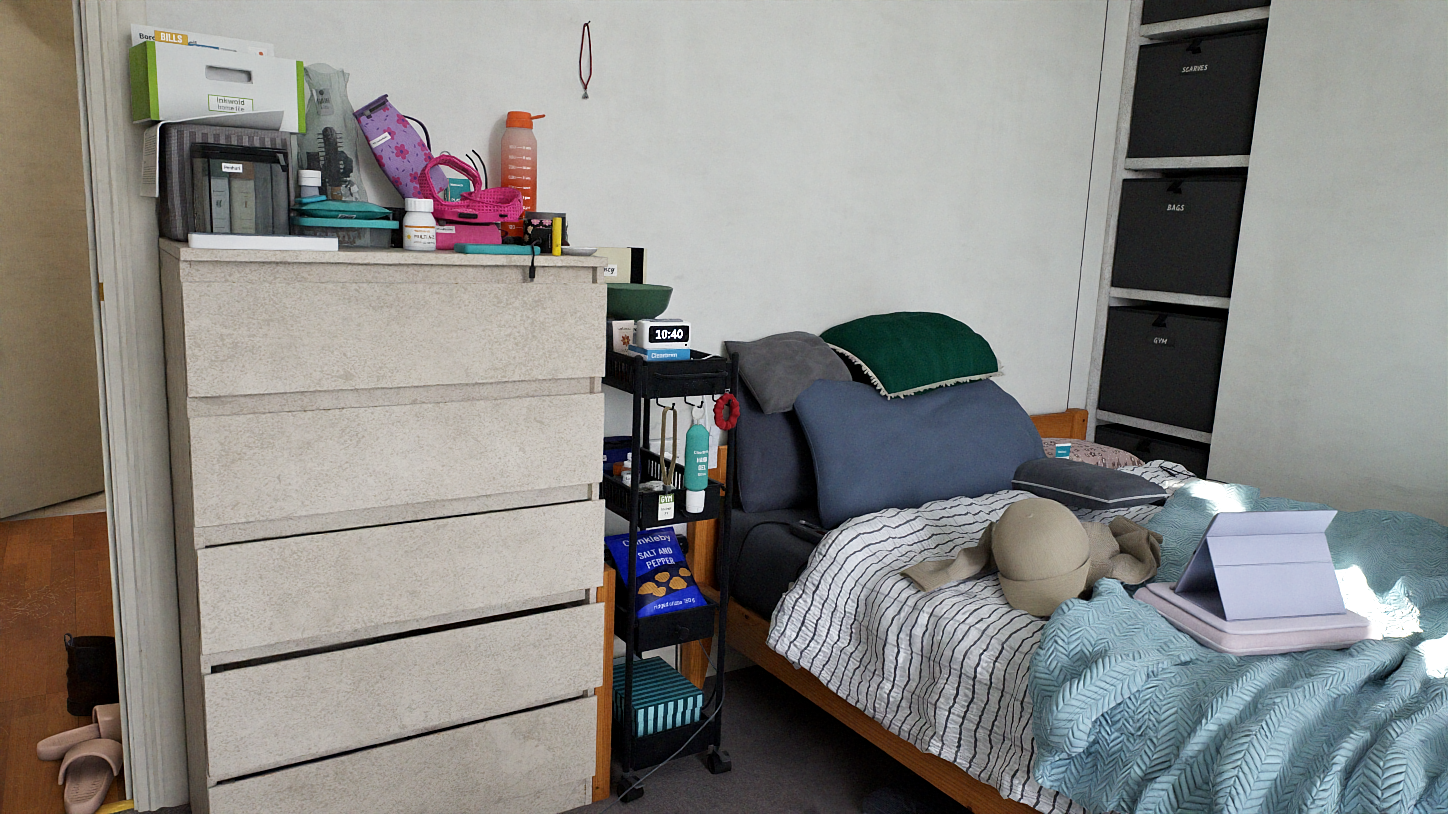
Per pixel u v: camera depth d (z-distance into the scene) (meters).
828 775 2.222
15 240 3.595
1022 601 1.810
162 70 1.607
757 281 2.562
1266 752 1.315
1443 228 2.468
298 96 1.748
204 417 1.538
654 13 2.279
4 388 3.609
